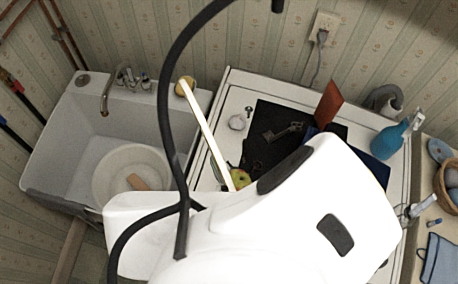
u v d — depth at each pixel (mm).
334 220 116
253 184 140
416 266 756
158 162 1234
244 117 840
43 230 1394
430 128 912
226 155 851
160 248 197
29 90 976
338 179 113
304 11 698
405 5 523
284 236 118
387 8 563
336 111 712
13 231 1163
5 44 762
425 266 739
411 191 861
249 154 847
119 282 1764
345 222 118
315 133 733
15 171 1068
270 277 96
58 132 1113
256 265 99
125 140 1334
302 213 116
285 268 100
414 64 693
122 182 1292
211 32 905
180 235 121
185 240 120
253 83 903
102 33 1027
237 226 116
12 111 934
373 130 856
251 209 116
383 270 759
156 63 1152
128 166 1304
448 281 725
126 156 1257
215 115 883
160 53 1083
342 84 929
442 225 773
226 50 973
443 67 638
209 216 139
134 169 1301
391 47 681
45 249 1458
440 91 729
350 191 115
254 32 849
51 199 963
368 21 635
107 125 1248
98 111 1153
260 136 857
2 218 1071
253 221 116
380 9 577
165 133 128
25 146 1016
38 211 1309
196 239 122
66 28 955
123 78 996
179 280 104
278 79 901
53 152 1125
